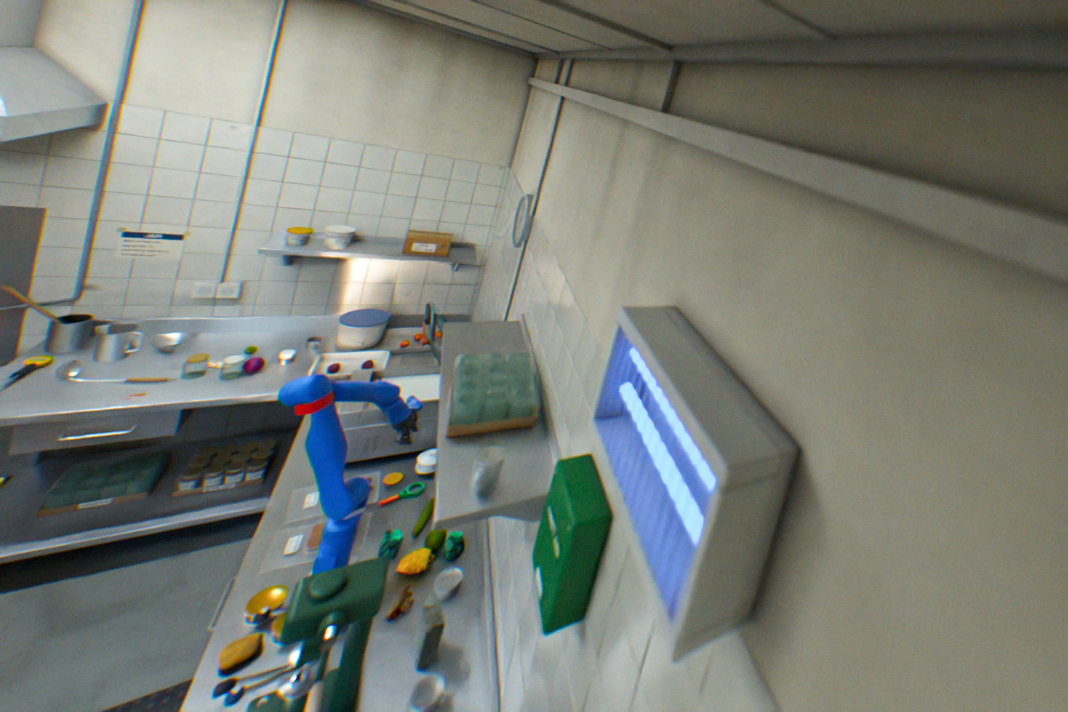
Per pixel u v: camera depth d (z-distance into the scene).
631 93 1.436
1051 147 0.429
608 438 0.825
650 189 1.167
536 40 2.099
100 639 1.831
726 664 0.627
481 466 1.131
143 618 1.924
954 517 0.433
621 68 1.574
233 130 2.405
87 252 2.195
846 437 0.547
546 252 1.902
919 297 0.507
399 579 1.601
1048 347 0.399
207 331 2.487
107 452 2.348
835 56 0.648
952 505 0.436
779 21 0.649
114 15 2.113
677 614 0.543
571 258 1.606
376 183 2.800
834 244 0.624
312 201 2.645
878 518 0.494
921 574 0.447
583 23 1.185
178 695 1.741
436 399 2.126
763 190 0.778
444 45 2.860
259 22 2.383
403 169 2.865
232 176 2.438
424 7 2.033
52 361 2.059
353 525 1.543
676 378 0.676
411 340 2.907
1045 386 0.395
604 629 0.911
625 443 0.824
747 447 0.568
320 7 2.504
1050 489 0.378
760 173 0.795
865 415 0.532
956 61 0.503
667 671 0.726
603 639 0.906
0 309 2.082
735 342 0.757
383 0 2.293
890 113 0.590
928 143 0.536
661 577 0.604
